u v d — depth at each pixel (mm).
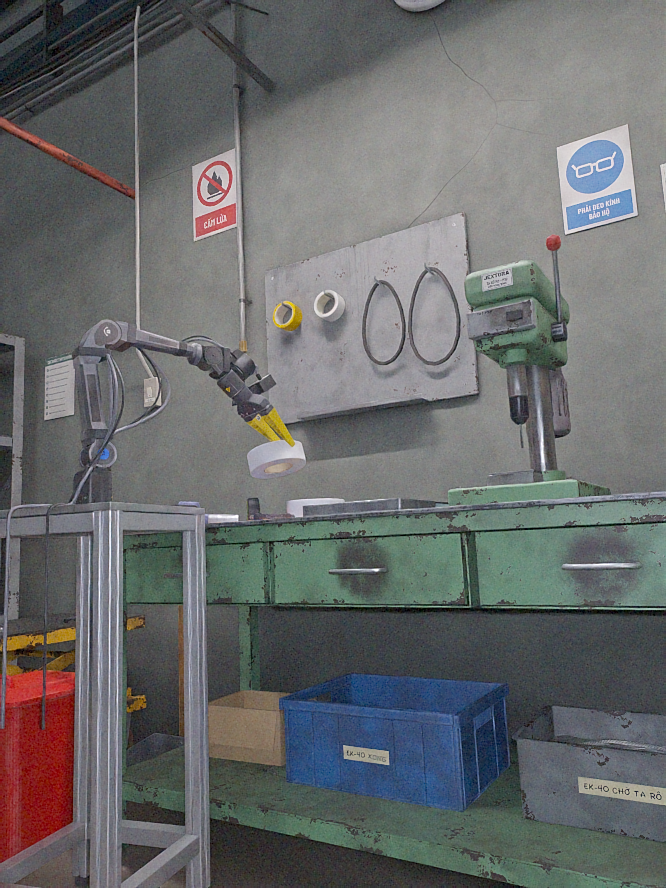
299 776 1676
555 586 1254
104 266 3137
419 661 2146
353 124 2492
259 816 1536
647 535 1184
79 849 1615
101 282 3137
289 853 1712
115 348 1653
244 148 2760
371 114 2455
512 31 2204
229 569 1653
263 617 2473
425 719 1513
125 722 1839
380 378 2303
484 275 1558
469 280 1579
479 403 2131
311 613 2370
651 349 1889
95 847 1237
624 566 1161
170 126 3002
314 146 2575
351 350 2375
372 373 2321
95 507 1330
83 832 1601
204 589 1614
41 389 3286
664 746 1541
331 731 1643
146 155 3065
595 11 2070
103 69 3288
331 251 2484
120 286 3066
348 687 1986
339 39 2565
